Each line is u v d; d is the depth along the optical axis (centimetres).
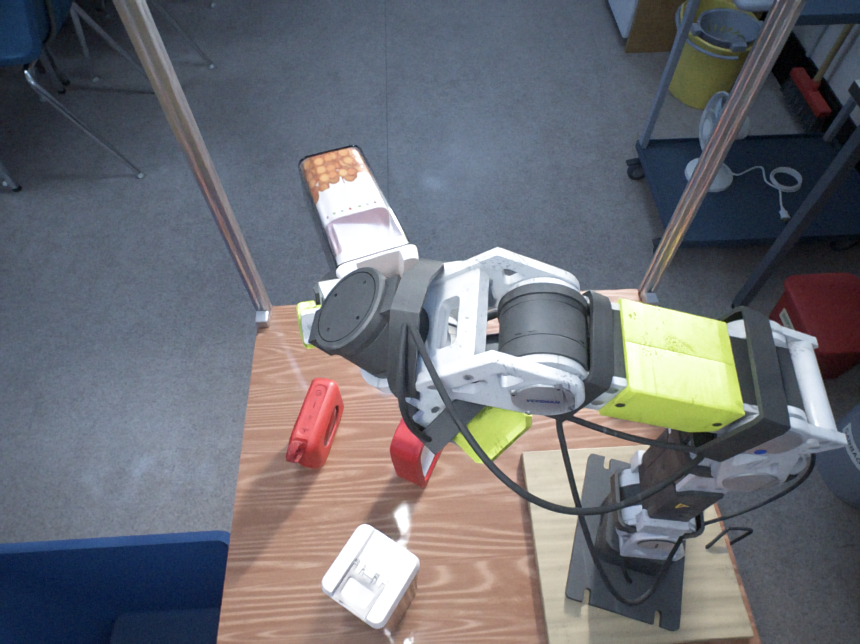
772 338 38.4
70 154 216.7
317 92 236.7
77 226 197.7
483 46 254.1
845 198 190.0
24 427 158.7
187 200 204.3
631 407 36.2
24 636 103.2
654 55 250.9
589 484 75.3
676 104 233.2
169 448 155.6
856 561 141.0
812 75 221.3
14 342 173.1
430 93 236.5
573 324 34.8
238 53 250.9
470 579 71.6
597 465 76.7
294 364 87.6
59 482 150.6
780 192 188.4
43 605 108.4
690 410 35.8
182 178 210.1
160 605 128.7
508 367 31.9
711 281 186.0
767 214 186.1
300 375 86.6
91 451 155.1
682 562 70.3
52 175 210.8
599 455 77.4
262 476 78.4
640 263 189.8
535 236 195.8
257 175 211.0
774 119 228.5
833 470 146.5
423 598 70.4
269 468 79.0
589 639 66.7
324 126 225.5
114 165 213.6
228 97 234.9
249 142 220.5
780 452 38.0
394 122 226.9
